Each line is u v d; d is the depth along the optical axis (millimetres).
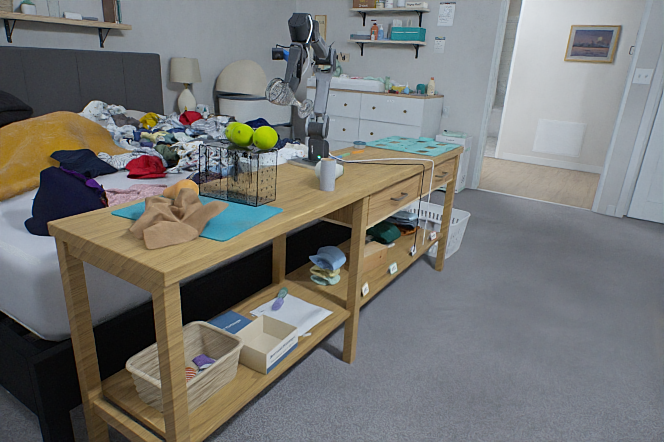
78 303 1131
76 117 2286
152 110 3652
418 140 2474
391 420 1514
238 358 1304
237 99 4035
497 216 3674
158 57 3590
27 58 2818
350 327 1728
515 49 5622
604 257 2965
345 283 1918
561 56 5375
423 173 1939
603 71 5189
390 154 2085
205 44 4078
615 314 2264
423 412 1556
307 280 1925
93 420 1248
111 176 2066
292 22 1360
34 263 1224
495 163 5738
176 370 964
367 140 4374
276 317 1635
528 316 2202
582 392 1697
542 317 2200
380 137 4290
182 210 1066
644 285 2598
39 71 2892
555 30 5340
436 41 4277
